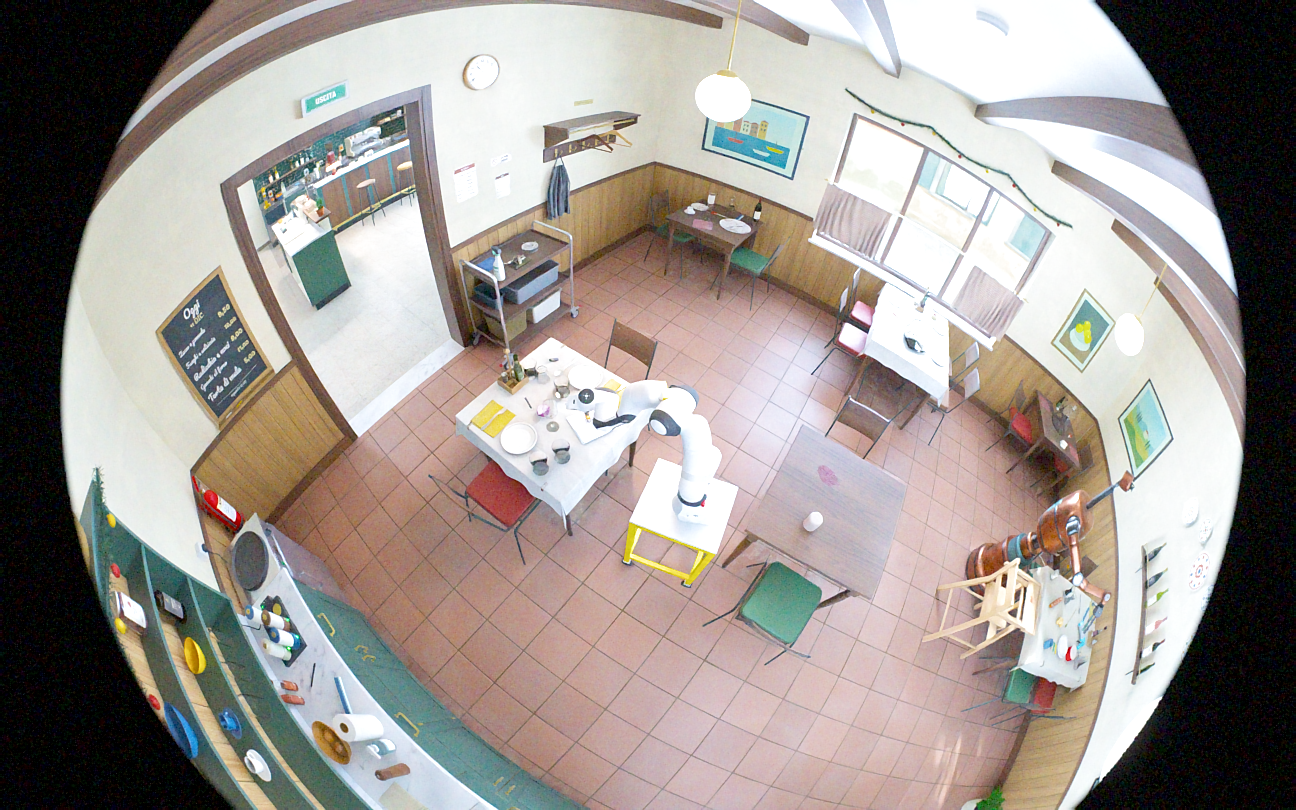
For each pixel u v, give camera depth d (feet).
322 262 11.154
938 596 7.520
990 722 4.630
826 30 6.139
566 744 5.224
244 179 3.166
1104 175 2.470
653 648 6.799
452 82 5.919
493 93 7.010
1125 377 6.330
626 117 10.109
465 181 8.113
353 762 2.225
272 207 13.990
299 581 4.413
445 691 5.483
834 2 2.281
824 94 9.094
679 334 12.585
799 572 8.044
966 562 8.108
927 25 2.422
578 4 5.304
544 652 6.475
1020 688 4.135
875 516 6.389
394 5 2.551
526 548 7.869
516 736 5.164
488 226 9.652
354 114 4.520
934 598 7.495
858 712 5.744
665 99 12.127
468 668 5.942
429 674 5.640
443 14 4.343
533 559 7.735
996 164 6.975
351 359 10.578
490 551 7.692
